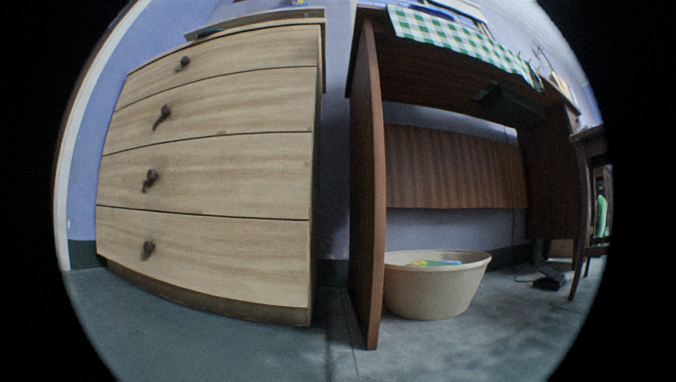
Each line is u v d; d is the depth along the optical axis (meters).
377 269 0.374
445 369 0.246
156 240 0.431
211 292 0.423
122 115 0.469
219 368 0.242
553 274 0.413
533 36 1.167
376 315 0.365
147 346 0.210
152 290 0.467
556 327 0.189
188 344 0.283
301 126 0.466
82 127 0.319
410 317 0.496
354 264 0.628
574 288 0.243
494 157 0.844
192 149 0.457
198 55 0.491
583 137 0.241
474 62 0.522
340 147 0.912
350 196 0.805
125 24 0.309
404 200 0.813
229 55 0.489
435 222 0.887
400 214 0.887
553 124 0.567
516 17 1.077
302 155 0.459
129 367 0.121
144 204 0.440
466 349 0.290
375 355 0.337
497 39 1.061
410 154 0.832
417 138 0.841
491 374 0.181
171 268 0.425
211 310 0.471
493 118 0.863
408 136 0.840
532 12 0.781
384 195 0.388
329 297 0.718
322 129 0.919
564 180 0.538
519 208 0.833
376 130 0.401
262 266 0.434
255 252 0.436
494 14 1.134
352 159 0.757
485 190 0.825
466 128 0.939
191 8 0.766
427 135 0.843
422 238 0.878
